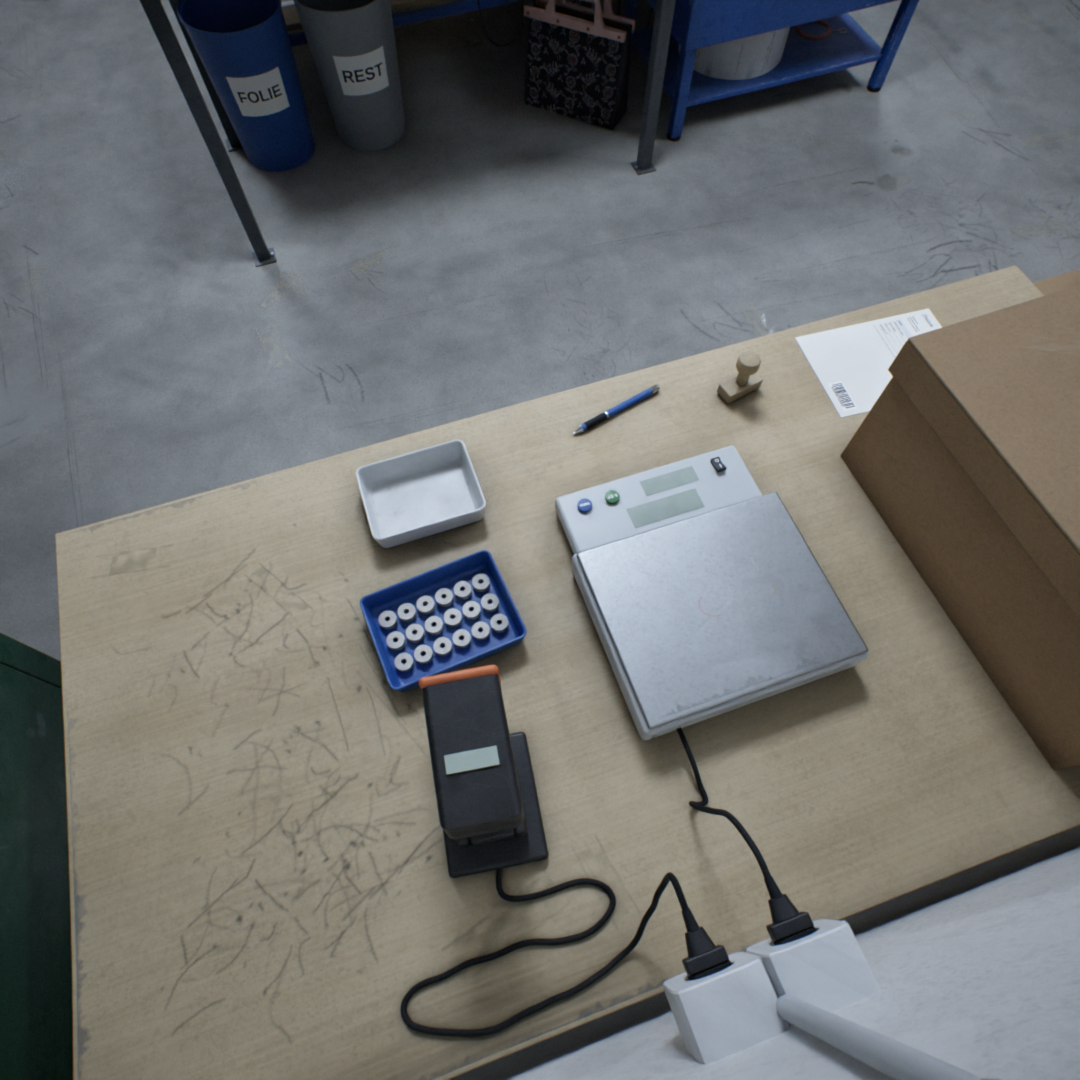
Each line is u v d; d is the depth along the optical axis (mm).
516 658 787
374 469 871
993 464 664
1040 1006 369
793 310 2156
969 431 679
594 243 2298
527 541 852
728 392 924
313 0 2284
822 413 932
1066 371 693
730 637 740
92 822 715
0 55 2796
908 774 725
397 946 661
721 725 750
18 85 2713
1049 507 625
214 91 2371
